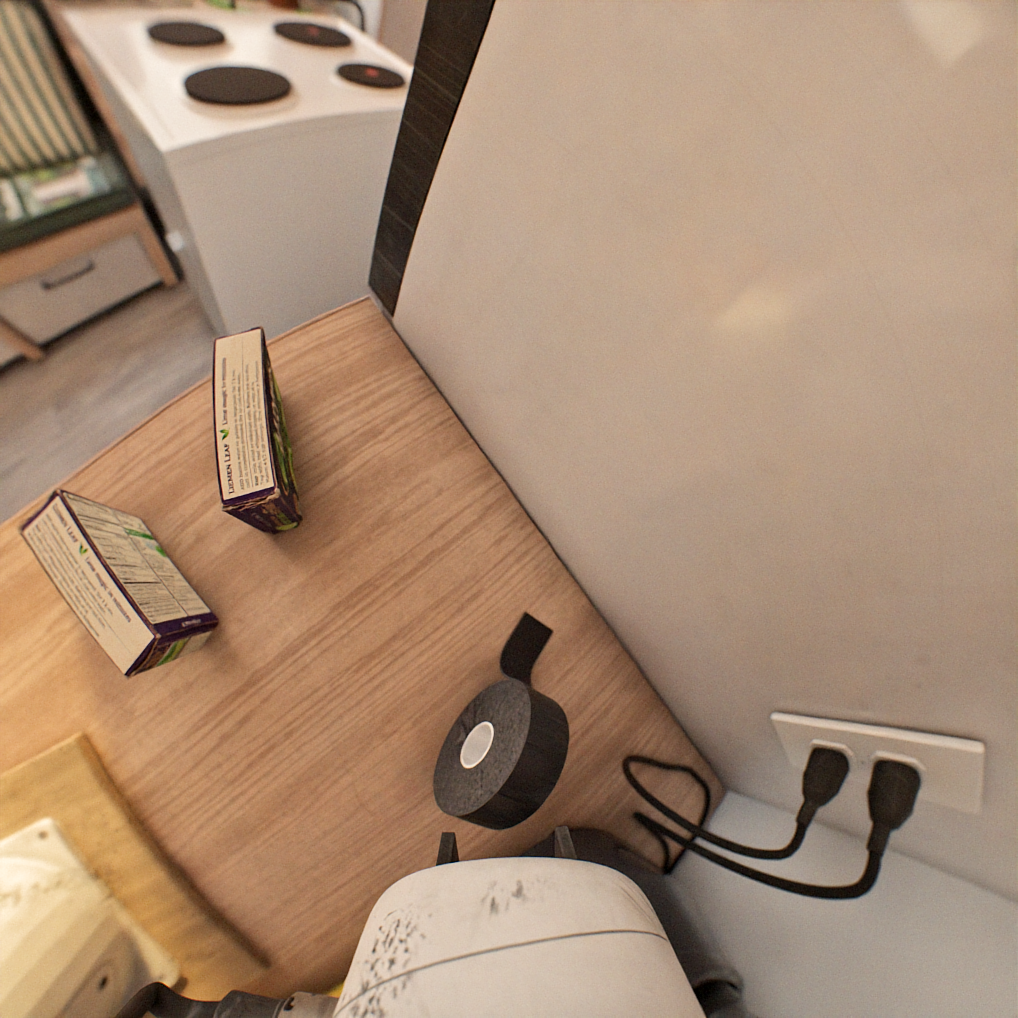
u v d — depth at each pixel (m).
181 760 0.124
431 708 0.199
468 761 0.166
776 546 0.121
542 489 0.225
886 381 0.063
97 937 0.059
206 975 0.082
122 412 0.741
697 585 0.169
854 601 0.101
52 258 0.447
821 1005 0.085
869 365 0.064
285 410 0.197
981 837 0.074
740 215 0.067
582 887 0.053
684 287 0.094
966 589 0.062
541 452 0.204
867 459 0.077
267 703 0.159
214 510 0.168
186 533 0.157
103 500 0.133
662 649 0.227
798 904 0.144
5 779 0.069
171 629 0.104
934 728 0.084
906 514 0.073
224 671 0.152
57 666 0.101
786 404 0.091
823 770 0.123
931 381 0.053
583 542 0.225
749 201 0.063
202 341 0.901
